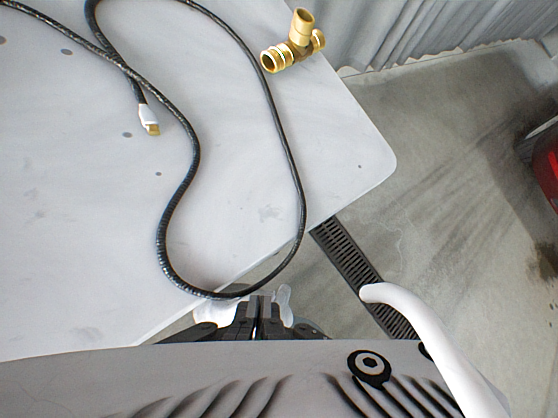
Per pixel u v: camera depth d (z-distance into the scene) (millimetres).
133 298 229
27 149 229
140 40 308
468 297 1471
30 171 225
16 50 248
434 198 1607
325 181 377
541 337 1704
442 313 1333
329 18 1073
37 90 246
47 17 263
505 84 2981
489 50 3094
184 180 274
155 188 265
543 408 1486
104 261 228
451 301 1393
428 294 1327
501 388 1371
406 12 1314
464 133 2081
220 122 324
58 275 213
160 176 271
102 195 242
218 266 271
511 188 2184
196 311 372
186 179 275
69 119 250
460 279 1486
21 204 216
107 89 274
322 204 361
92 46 271
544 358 1646
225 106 334
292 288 989
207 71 338
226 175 306
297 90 407
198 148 293
